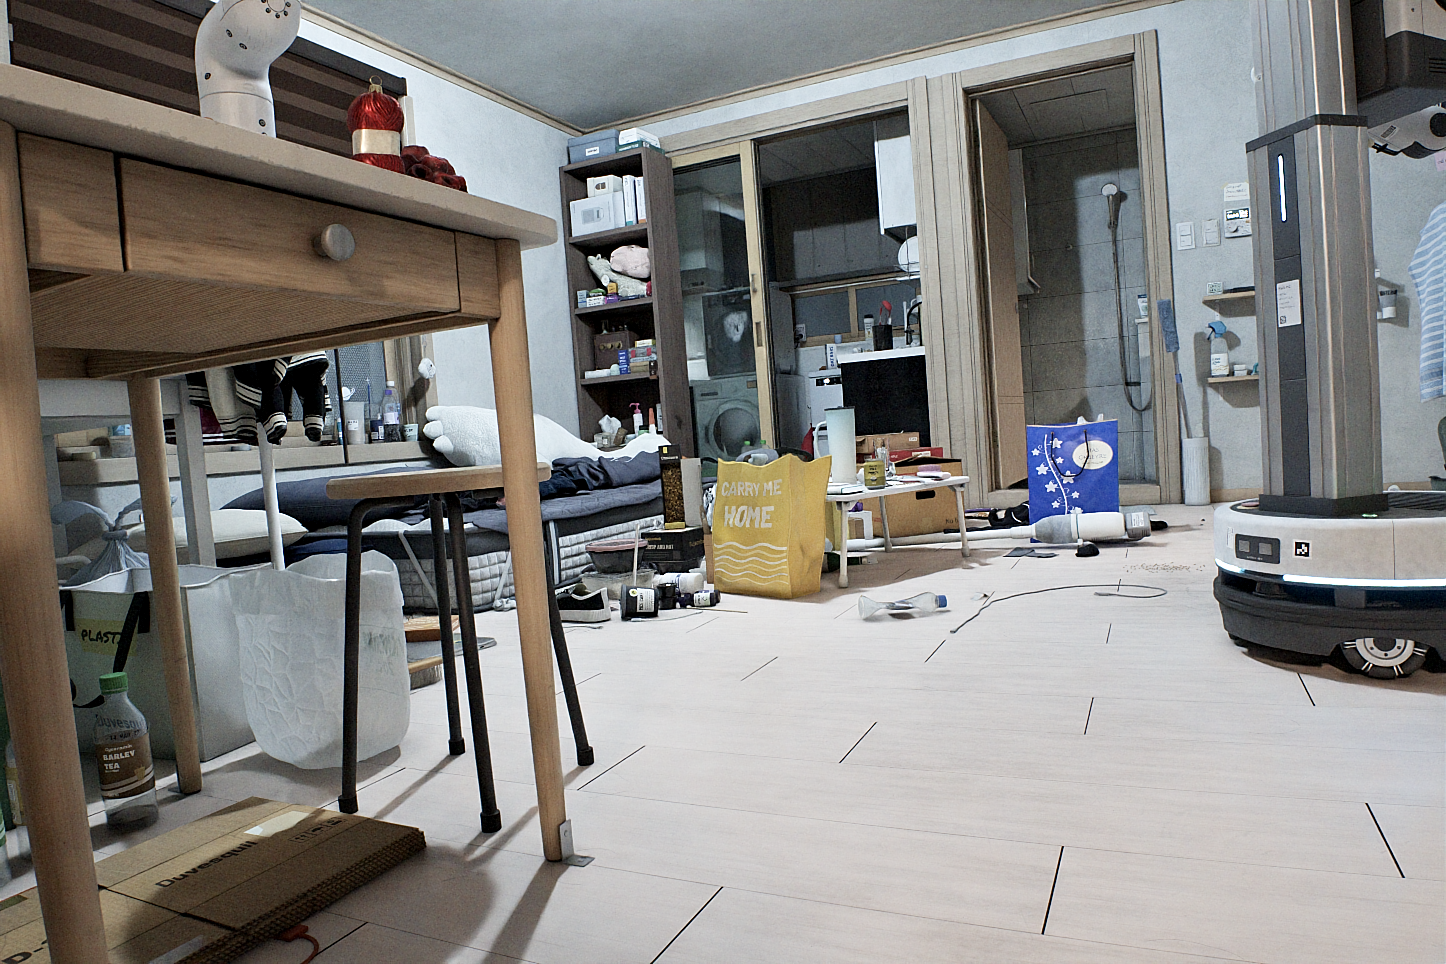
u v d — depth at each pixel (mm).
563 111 4958
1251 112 3889
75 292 688
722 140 4964
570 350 5146
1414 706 1293
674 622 2350
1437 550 1353
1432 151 1750
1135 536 3012
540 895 956
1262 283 1597
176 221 648
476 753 1133
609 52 4241
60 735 557
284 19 968
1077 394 5841
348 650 1210
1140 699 1443
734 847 1039
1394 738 1182
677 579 2748
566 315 5123
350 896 978
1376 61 1446
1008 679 1616
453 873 1020
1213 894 848
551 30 3960
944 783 1175
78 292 689
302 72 3502
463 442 4036
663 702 1640
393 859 1041
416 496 3117
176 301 763
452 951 856
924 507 3753
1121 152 5592
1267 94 1553
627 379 5017
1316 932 768
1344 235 1465
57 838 554
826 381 6041
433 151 4205
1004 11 4085
